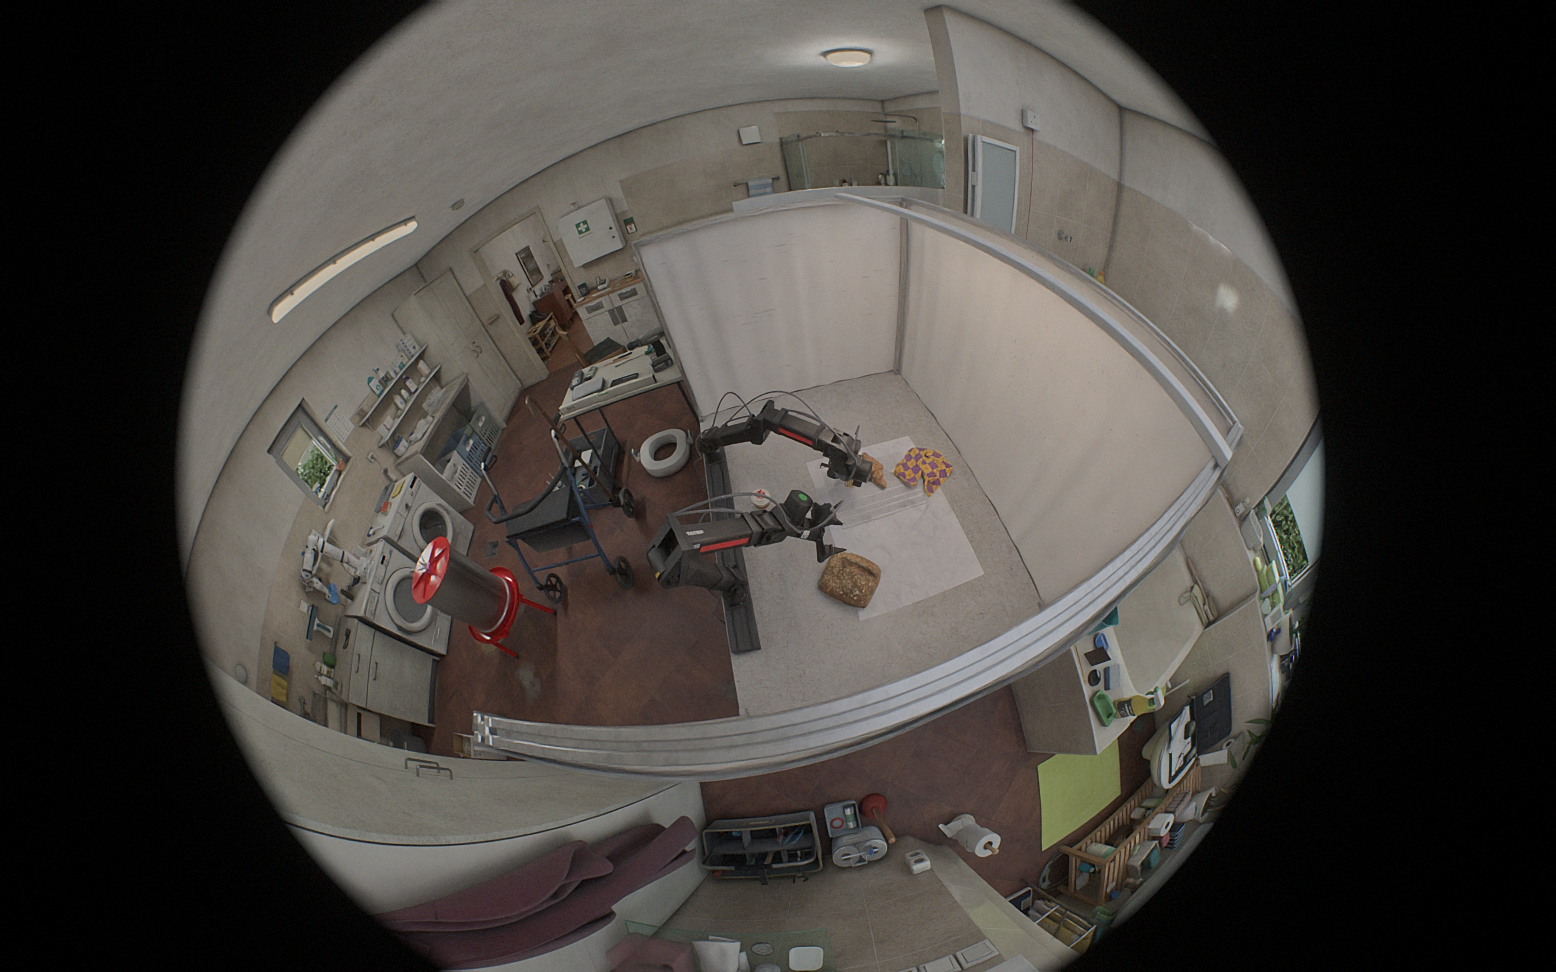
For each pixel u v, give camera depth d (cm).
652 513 215.8
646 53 52.7
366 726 74.6
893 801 94.3
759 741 11.9
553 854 29.4
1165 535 10.2
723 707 138.1
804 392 149.1
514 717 141.0
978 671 11.5
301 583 73.2
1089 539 54.1
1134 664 63.4
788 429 90.1
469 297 267.5
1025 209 73.6
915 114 151.3
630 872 35.8
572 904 19.1
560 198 222.5
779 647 87.7
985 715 106.6
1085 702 59.5
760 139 209.4
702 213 272.3
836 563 91.9
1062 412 57.6
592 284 308.3
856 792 101.5
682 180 240.1
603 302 295.5
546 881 20.2
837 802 99.8
